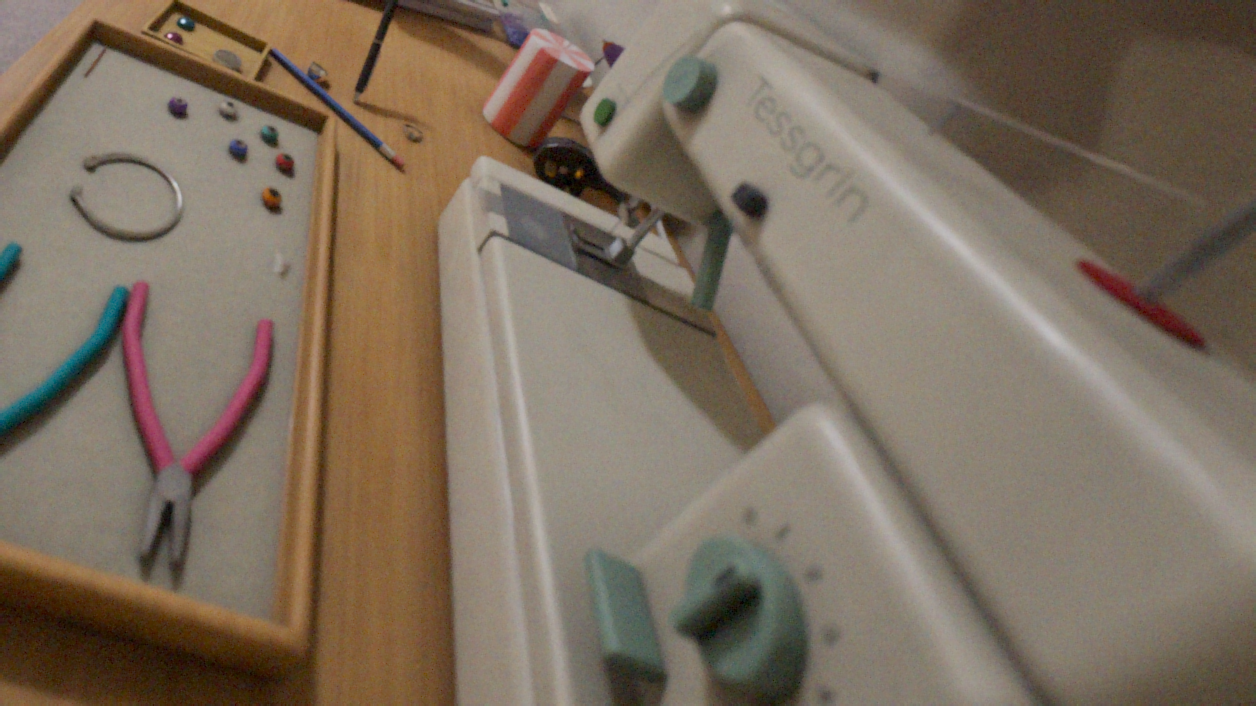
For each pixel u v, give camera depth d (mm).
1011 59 444
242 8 681
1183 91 357
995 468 162
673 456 314
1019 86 432
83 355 298
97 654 230
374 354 386
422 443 351
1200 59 356
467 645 262
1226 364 182
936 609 156
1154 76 371
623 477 291
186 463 279
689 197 379
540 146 641
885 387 192
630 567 230
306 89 601
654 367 362
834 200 234
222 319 354
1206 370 171
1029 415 160
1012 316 173
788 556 188
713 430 340
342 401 352
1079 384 155
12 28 1713
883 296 204
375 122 603
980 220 201
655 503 287
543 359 331
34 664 221
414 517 316
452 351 384
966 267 188
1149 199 352
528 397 307
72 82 463
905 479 179
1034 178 403
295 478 294
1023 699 141
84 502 259
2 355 292
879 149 234
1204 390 157
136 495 269
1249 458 135
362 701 250
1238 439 140
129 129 447
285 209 446
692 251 635
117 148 428
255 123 512
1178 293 328
